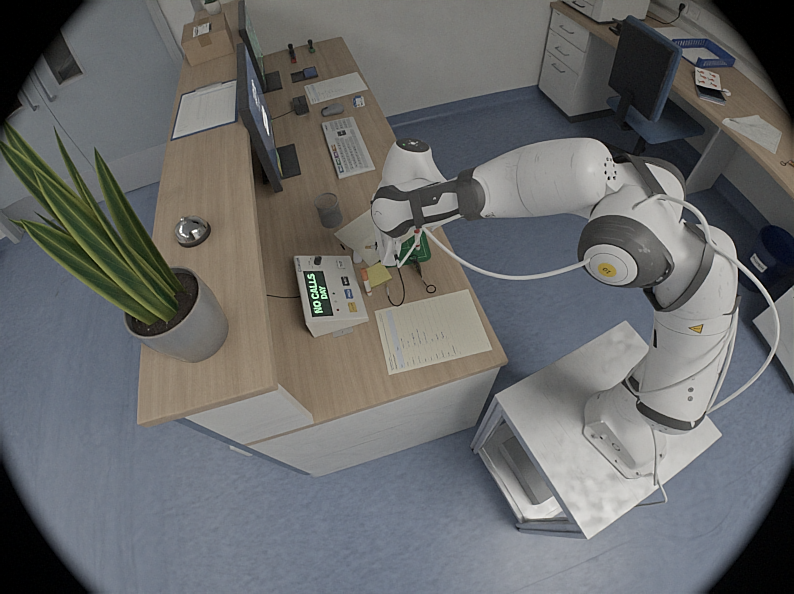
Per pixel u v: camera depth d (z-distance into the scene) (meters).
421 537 1.420
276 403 0.782
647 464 0.821
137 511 1.525
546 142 0.512
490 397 1.703
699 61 1.773
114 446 1.695
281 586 1.351
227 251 0.840
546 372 0.979
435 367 1.018
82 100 2.111
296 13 2.051
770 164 1.365
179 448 1.677
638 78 1.801
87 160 2.443
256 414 0.801
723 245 0.425
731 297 0.450
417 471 1.558
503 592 1.289
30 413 1.809
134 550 1.432
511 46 2.593
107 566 1.388
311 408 0.984
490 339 1.050
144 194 2.729
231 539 1.454
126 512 1.523
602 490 0.812
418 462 1.577
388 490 1.526
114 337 2.043
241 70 1.207
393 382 1.005
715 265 0.424
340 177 1.463
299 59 2.098
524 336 1.852
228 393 0.655
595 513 0.788
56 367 1.961
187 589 1.348
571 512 0.795
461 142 2.719
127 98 2.221
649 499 1.405
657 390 0.546
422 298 1.141
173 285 0.619
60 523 1.484
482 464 1.551
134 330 0.603
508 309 1.941
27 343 2.070
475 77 2.732
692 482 1.414
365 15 2.172
